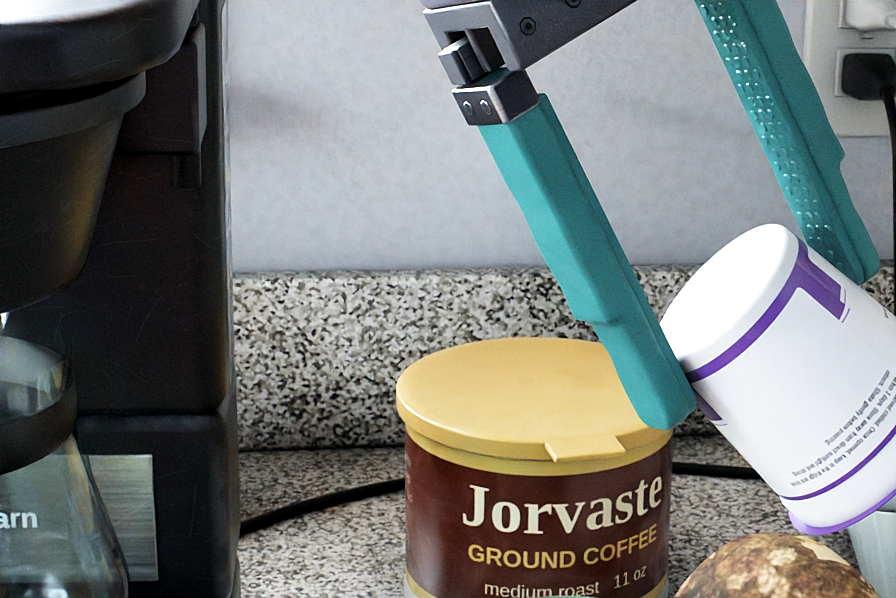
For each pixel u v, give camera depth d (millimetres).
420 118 1134
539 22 533
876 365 579
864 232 608
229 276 875
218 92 823
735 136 1178
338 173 1133
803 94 593
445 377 985
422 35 1121
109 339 833
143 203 820
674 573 1037
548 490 927
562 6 536
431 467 943
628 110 1160
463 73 545
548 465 923
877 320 587
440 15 548
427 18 554
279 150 1121
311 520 1069
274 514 1062
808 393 572
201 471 857
